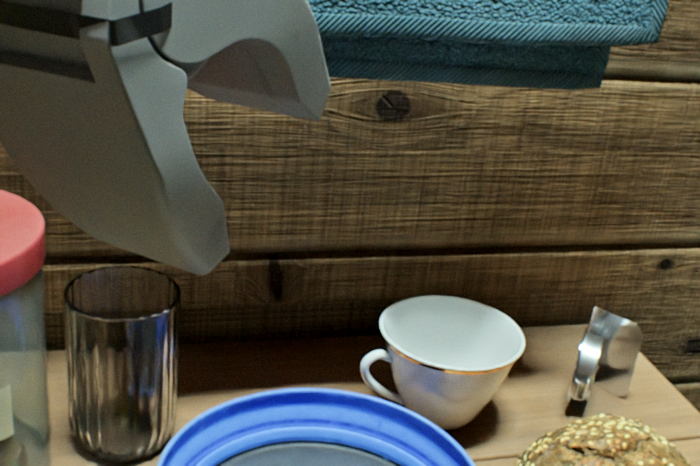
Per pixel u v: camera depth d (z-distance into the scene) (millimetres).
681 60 682
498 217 700
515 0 508
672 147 713
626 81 680
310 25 330
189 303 665
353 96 629
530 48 586
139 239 320
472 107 655
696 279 777
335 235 671
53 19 261
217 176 629
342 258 682
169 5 267
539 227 713
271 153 632
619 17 532
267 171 637
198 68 301
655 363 806
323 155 642
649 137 704
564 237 723
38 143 308
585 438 542
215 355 660
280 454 560
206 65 352
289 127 627
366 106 635
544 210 708
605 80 675
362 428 575
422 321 634
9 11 269
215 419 547
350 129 639
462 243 702
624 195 721
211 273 659
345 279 689
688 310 789
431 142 659
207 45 285
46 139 303
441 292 716
